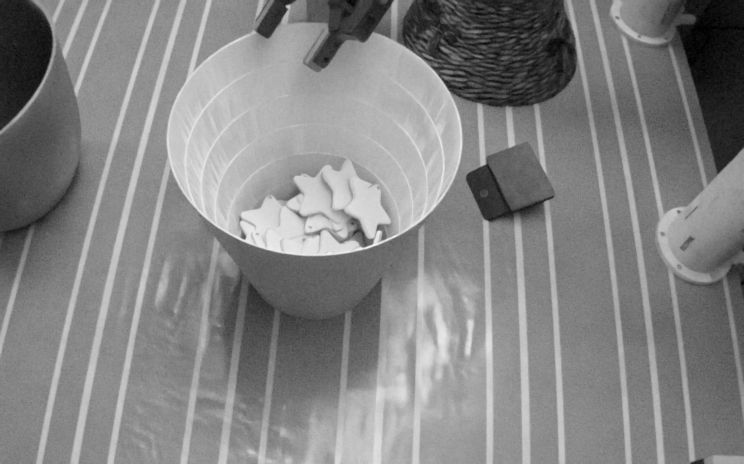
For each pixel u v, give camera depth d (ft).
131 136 2.972
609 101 3.105
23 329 2.603
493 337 2.615
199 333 2.606
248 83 2.169
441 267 2.729
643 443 2.452
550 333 2.624
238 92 2.170
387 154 2.391
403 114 2.196
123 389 2.515
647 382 2.548
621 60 3.221
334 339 2.604
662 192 2.902
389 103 2.215
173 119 1.899
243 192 2.532
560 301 2.679
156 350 2.577
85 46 3.202
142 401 2.498
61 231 2.777
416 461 2.426
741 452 2.436
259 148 2.446
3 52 2.639
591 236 2.800
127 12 3.297
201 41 3.206
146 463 2.408
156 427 2.461
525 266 2.738
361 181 2.500
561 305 2.672
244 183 2.508
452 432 2.468
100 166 2.907
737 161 2.224
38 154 2.291
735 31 7.367
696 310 2.673
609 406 2.510
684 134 3.043
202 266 2.718
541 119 3.043
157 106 3.040
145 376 2.536
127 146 2.950
